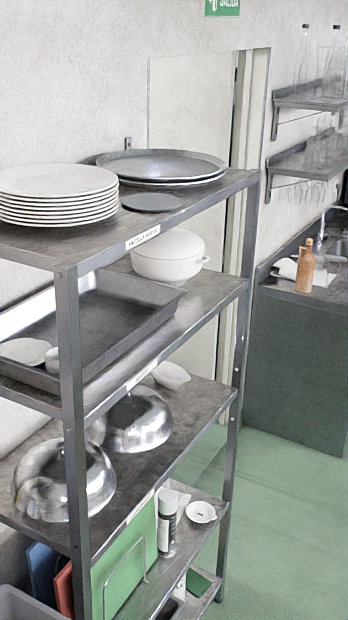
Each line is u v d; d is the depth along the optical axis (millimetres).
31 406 1292
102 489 1545
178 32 1994
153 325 1539
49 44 1490
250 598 2549
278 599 2549
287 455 3379
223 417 3584
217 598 2515
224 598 2546
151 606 1872
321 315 3110
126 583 1863
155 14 1855
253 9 2446
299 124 3280
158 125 3029
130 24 1757
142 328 1485
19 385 1321
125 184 1551
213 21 2182
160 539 2015
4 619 1406
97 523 1500
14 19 1375
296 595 2569
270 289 3200
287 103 2807
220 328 3374
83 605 1423
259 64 2737
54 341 1497
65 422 1209
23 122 1476
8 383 1327
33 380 1293
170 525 1982
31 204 1178
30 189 1251
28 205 1230
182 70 2865
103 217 1250
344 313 3044
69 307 1089
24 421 1763
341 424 3290
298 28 2931
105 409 1291
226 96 2815
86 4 1573
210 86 2832
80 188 1268
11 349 1434
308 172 2878
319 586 2612
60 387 1261
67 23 1528
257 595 2563
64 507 1490
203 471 3242
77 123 1654
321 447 3409
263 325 3301
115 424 1741
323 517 2971
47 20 1465
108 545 1465
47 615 1344
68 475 1268
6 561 1850
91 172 1368
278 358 3332
